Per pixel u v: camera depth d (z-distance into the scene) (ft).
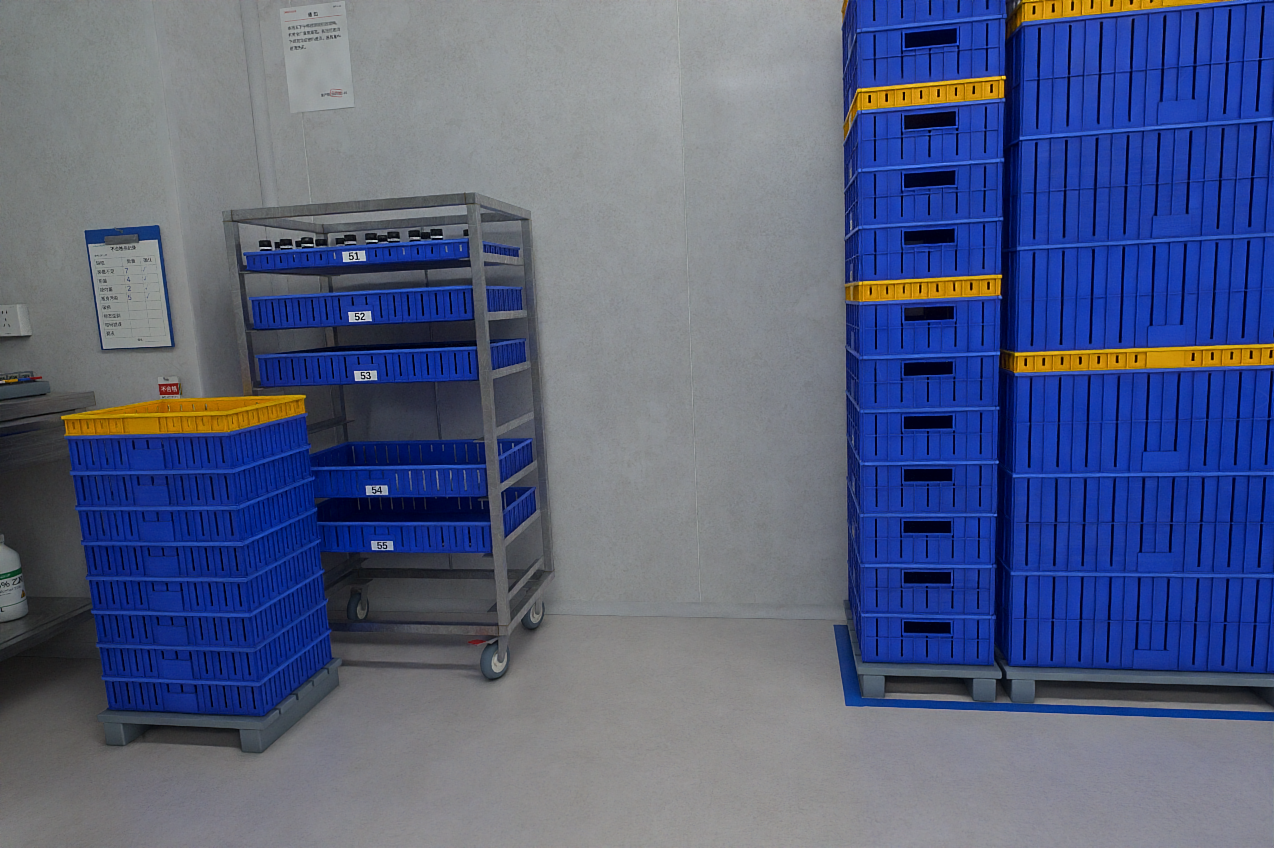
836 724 5.967
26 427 6.531
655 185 7.634
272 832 5.027
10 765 5.950
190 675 6.014
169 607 5.950
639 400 7.975
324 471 6.929
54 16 6.974
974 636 6.214
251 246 8.013
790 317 7.613
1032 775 5.235
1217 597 5.877
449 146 7.902
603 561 8.295
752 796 5.156
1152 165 5.523
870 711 6.128
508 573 8.185
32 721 6.604
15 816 5.321
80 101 7.055
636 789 5.289
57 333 7.449
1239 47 5.333
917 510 6.138
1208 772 5.177
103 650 6.126
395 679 7.047
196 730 6.330
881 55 5.697
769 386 7.744
